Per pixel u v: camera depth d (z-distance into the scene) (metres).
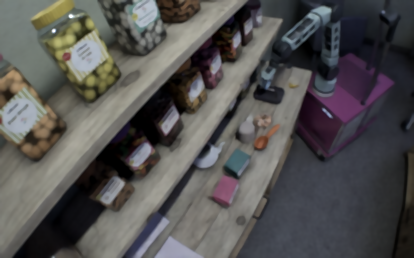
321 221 1.296
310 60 2.581
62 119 0.405
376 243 1.014
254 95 1.173
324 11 0.917
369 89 1.124
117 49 0.569
